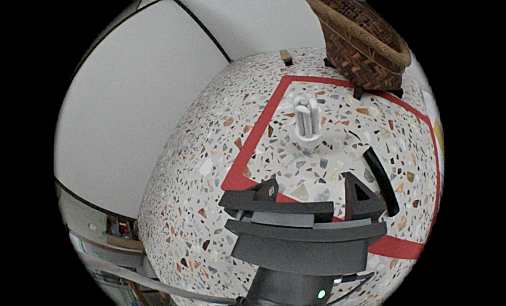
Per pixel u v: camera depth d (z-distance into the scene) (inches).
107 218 44.81
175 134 22.04
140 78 13.52
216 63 25.57
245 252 2.34
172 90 20.32
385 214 3.90
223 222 9.47
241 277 6.61
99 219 35.84
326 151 7.97
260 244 2.39
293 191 8.06
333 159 7.50
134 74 12.00
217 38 20.63
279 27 13.63
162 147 22.78
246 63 22.21
